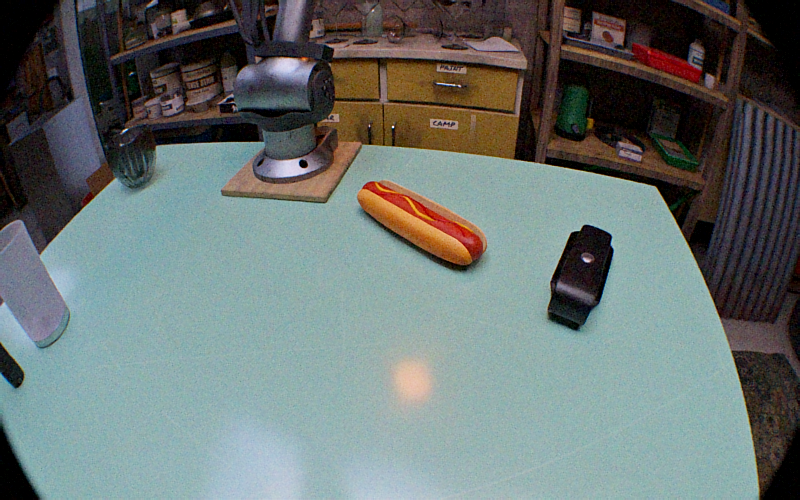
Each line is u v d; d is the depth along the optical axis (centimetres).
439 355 28.4
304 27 38.8
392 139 126.2
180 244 38.4
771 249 107.4
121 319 30.1
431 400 25.5
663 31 114.1
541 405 24.8
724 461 18.4
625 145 120.2
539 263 35.7
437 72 111.7
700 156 133.5
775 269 109.6
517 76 106.9
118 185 50.6
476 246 33.4
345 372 27.3
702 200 118.9
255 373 26.9
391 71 114.2
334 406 25.2
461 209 42.3
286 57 38.7
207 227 40.6
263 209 42.9
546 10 120.7
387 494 20.5
